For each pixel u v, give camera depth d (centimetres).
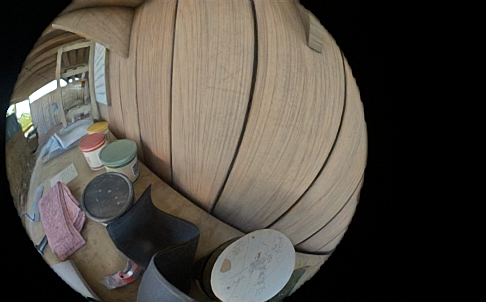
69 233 9.3
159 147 29.3
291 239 11.2
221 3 6.3
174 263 8.9
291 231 11.4
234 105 13.5
